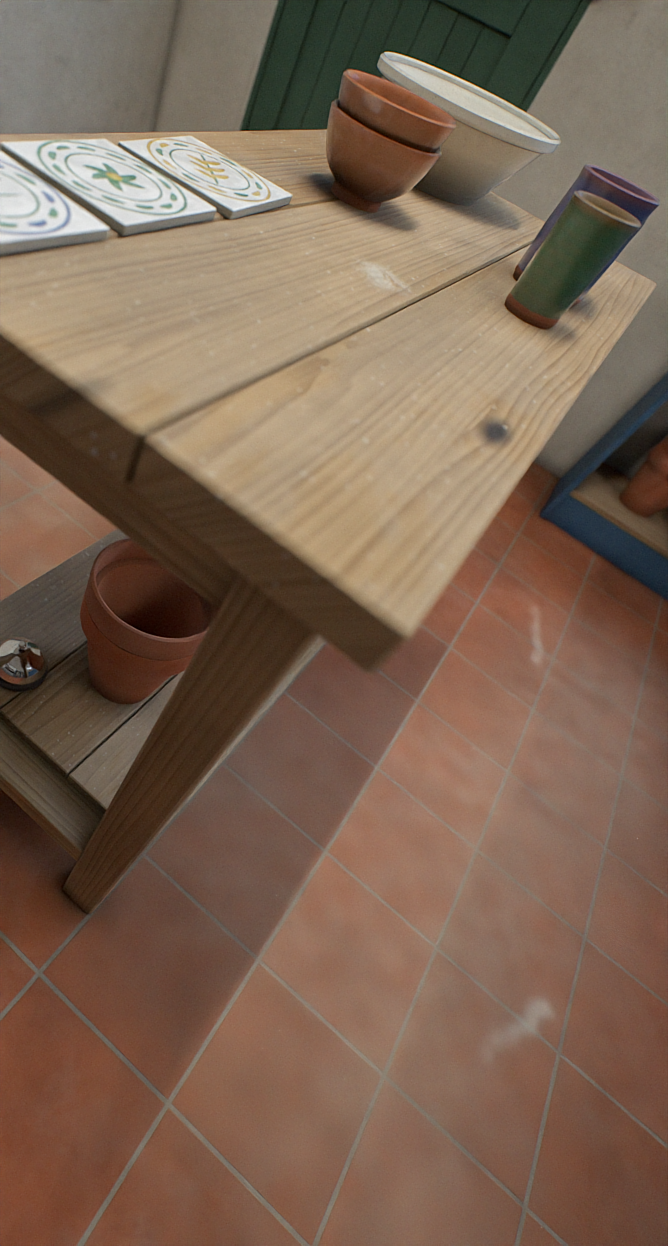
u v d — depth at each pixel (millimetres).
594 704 1528
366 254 566
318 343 420
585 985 1067
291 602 300
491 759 1319
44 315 339
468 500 352
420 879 1099
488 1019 984
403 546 306
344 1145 826
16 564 1262
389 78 719
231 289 432
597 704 1532
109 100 2206
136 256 420
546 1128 912
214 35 2157
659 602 1913
